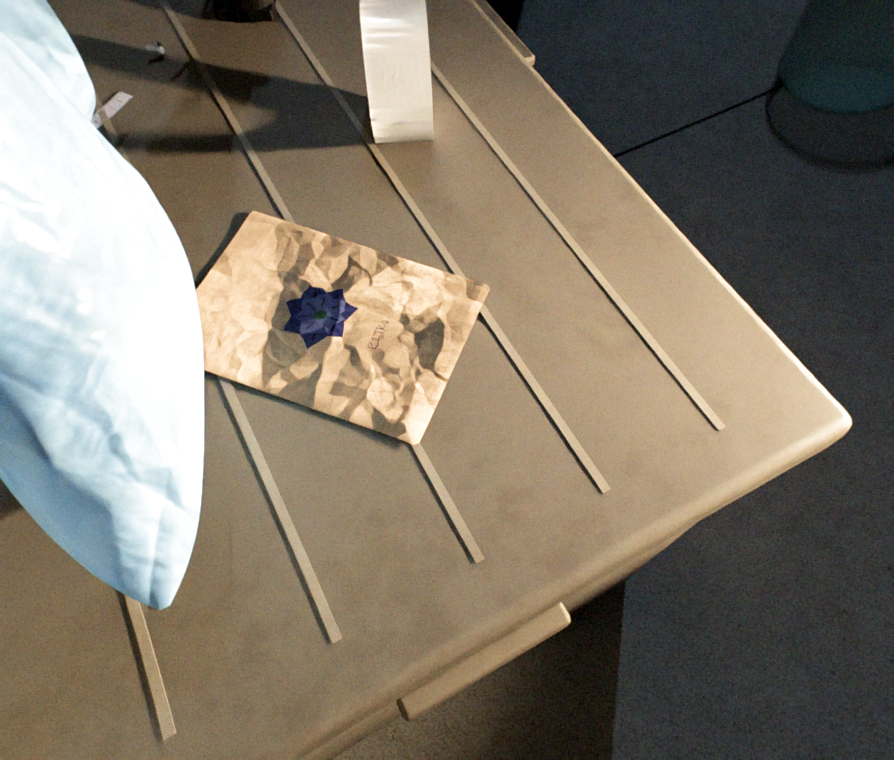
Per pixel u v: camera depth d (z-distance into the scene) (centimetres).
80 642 37.3
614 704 86.6
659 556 95.8
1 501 41.0
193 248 50.5
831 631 91.5
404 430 43.3
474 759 83.4
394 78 48.0
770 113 140.6
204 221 51.8
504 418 44.1
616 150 135.0
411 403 44.3
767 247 123.5
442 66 61.0
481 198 53.5
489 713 85.9
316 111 57.9
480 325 47.7
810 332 114.7
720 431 44.0
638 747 84.4
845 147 135.9
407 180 54.3
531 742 84.4
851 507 99.9
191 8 63.9
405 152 55.8
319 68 60.5
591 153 56.1
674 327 47.8
